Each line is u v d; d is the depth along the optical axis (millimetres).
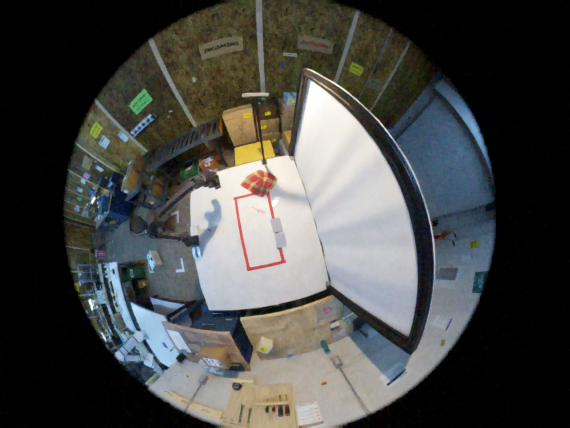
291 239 981
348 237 562
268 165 1144
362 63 524
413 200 159
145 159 1053
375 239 366
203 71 547
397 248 257
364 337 541
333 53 504
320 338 667
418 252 149
